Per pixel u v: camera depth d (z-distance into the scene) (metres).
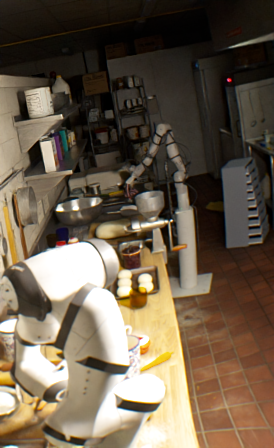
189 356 2.469
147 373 1.267
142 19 6.602
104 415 0.651
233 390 1.880
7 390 1.271
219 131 7.125
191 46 8.000
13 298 0.759
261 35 2.772
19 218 2.357
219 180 7.145
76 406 0.664
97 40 8.986
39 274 0.768
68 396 0.692
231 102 5.790
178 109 8.057
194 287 3.564
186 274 3.590
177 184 3.666
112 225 2.921
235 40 3.469
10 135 2.830
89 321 0.691
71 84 11.075
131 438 0.661
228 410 1.737
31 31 6.231
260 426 1.590
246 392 1.823
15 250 2.144
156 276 2.127
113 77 8.317
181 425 0.906
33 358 1.007
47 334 0.865
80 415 0.649
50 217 3.471
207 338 2.628
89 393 0.665
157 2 5.486
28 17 5.113
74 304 0.705
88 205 3.635
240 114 5.275
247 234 4.088
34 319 0.865
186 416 0.938
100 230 2.920
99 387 0.664
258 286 3.114
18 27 5.689
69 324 0.703
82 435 0.628
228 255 4.039
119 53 8.471
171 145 3.737
